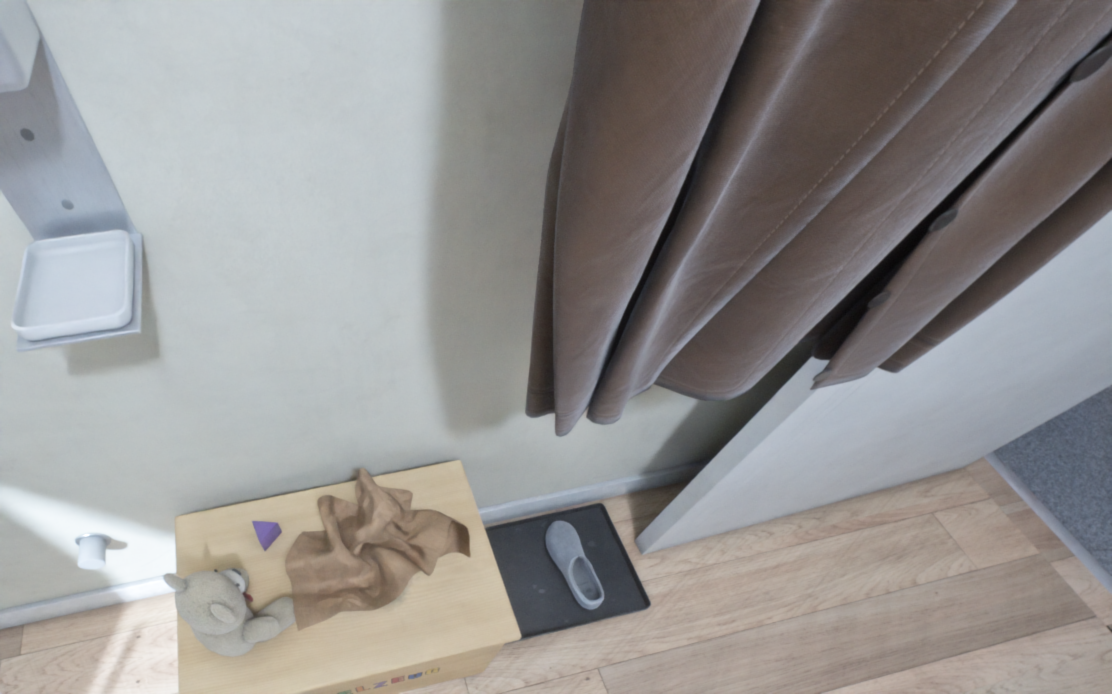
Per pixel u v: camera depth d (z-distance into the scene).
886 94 0.300
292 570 0.810
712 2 0.229
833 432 0.923
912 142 0.323
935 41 0.276
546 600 1.247
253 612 0.827
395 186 0.543
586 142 0.290
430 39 0.441
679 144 0.284
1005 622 1.231
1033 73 0.297
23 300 0.456
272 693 0.768
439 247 0.618
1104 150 0.363
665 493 1.396
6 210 0.478
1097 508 1.384
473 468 1.103
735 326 0.471
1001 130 0.331
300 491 0.938
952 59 0.280
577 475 1.255
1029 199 0.391
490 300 0.709
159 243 0.536
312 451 0.914
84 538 0.973
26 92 0.407
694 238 0.351
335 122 0.478
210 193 0.506
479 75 0.473
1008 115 0.320
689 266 0.417
